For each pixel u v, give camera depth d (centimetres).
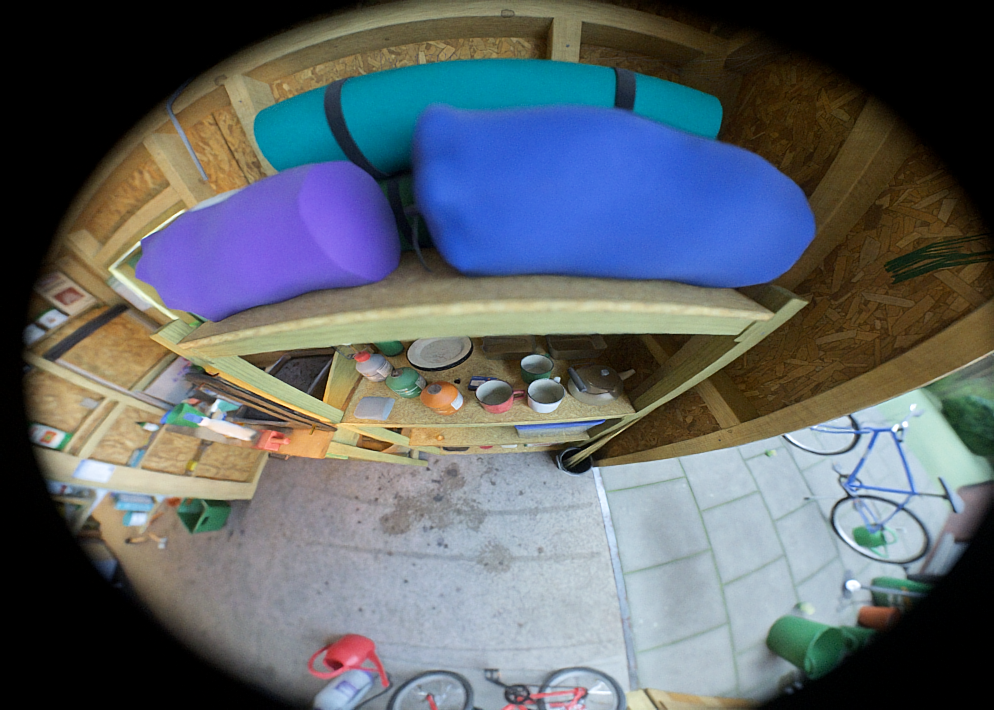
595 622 48.5
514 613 54.0
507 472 113.3
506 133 6.2
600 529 87.4
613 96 7.2
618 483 106.8
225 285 10.4
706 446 34.9
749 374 31.5
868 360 12.4
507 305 15.3
